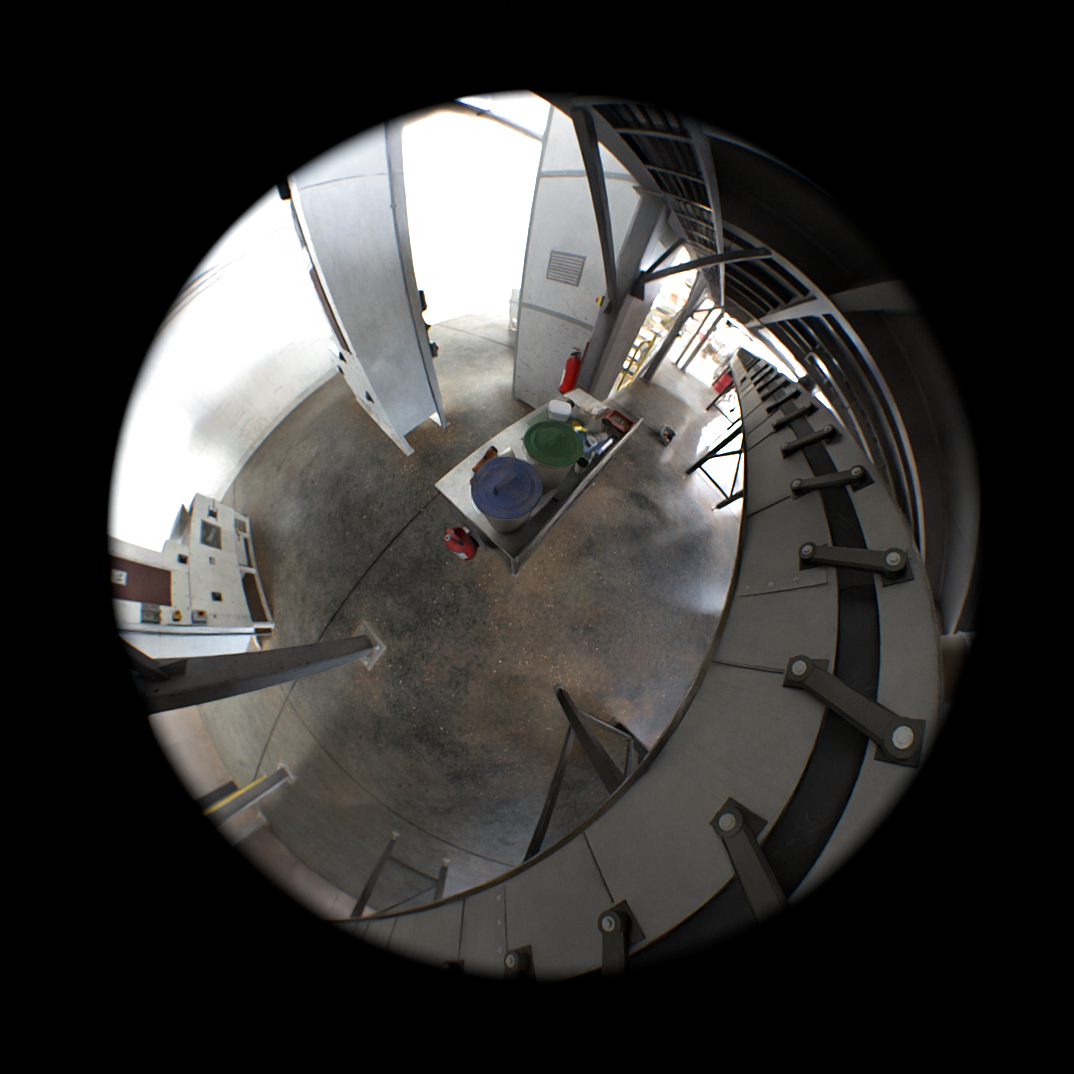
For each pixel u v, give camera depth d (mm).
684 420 3035
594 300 896
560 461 757
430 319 2857
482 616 1521
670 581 1914
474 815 802
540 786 1059
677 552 2040
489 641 1469
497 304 3698
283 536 1211
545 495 969
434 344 1123
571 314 1083
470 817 780
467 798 885
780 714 191
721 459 2938
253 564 947
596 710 1408
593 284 784
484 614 1529
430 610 1450
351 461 1670
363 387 1153
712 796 159
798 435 631
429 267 1648
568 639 1581
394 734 998
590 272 707
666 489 2295
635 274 542
